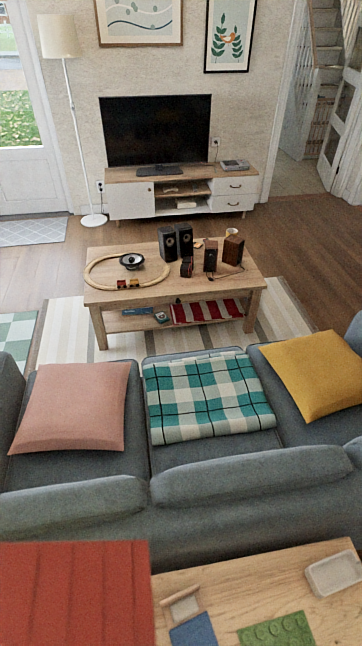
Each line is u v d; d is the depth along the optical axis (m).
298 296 2.580
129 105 2.763
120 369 1.387
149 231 3.345
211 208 3.357
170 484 0.768
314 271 2.831
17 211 3.581
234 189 3.249
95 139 3.138
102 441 1.167
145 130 2.910
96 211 3.606
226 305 2.236
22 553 0.371
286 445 1.264
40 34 2.406
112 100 2.720
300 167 4.749
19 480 1.148
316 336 1.509
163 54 2.783
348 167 3.739
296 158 4.924
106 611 0.376
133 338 2.235
